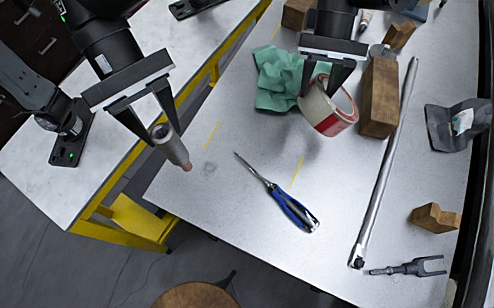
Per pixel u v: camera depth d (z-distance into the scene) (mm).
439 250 533
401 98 674
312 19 440
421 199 574
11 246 1323
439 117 645
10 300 1217
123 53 266
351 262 509
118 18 245
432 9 815
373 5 315
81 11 237
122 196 1216
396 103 584
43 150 614
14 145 619
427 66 718
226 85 682
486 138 637
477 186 603
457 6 831
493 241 479
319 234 546
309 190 581
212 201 570
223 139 625
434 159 611
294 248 536
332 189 582
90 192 577
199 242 1356
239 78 691
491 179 561
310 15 438
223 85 682
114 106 270
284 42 739
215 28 761
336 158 609
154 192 576
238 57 717
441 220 502
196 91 1699
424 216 505
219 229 548
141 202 1105
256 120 645
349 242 540
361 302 498
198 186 582
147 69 276
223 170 596
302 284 1285
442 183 589
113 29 254
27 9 223
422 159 611
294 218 537
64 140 610
